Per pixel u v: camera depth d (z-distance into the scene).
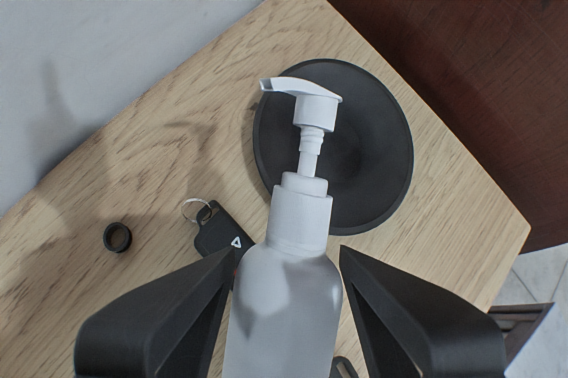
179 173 0.260
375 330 0.110
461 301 0.079
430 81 0.333
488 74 0.275
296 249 0.124
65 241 0.233
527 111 0.263
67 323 0.217
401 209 0.274
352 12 0.361
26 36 0.172
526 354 0.384
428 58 0.318
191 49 0.308
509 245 0.277
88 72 0.230
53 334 0.214
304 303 0.115
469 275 0.265
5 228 0.229
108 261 0.234
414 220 0.273
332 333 0.125
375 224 0.244
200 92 0.283
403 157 0.266
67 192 0.244
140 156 0.260
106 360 0.066
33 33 0.175
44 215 0.237
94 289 0.227
